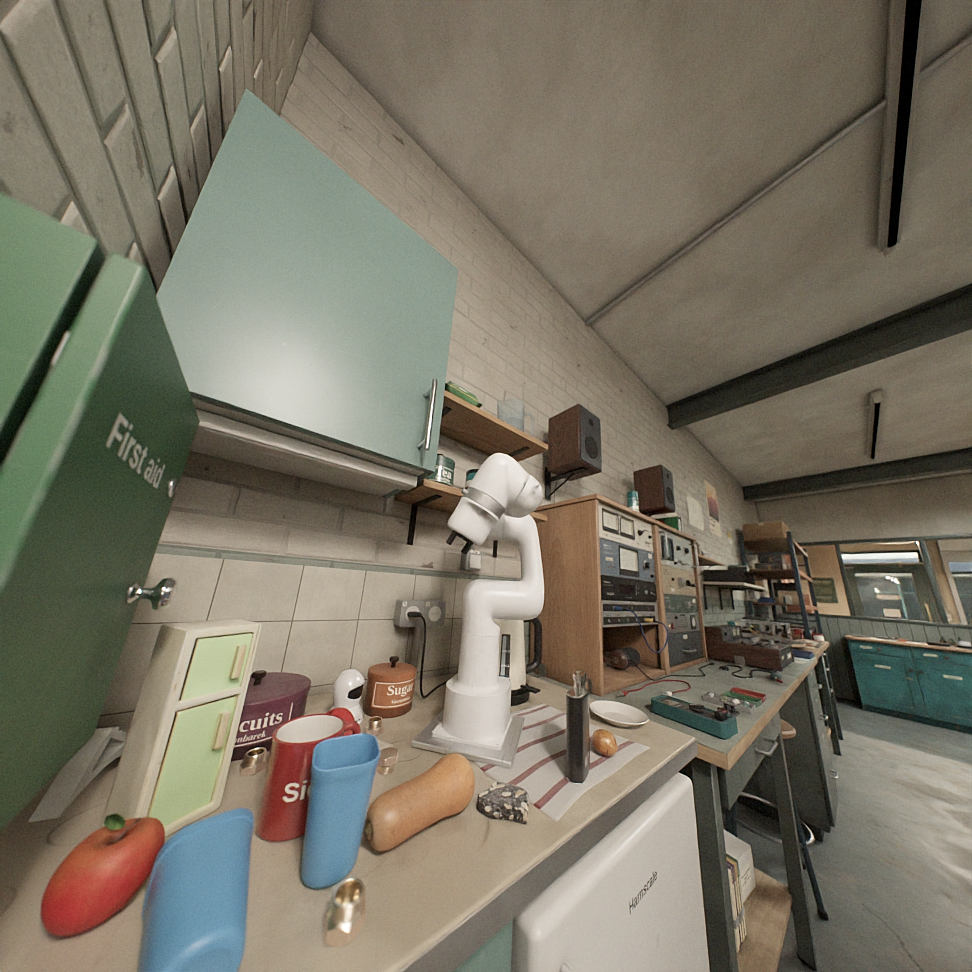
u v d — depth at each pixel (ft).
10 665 0.508
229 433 1.530
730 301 5.606
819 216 4.307
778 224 4.428
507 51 3.150
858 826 5.236
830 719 7.971
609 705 2.332
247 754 1.365
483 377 4.012
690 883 1.655
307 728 1.268
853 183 3.952
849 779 6.680
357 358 1.870
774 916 3.066
